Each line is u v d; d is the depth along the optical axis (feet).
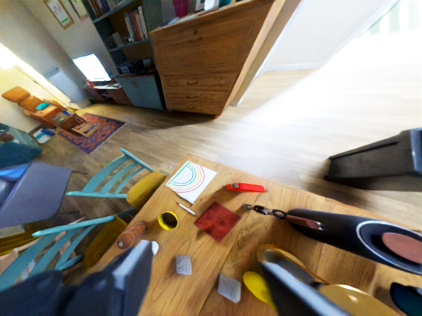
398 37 4.743
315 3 3.795
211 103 4.337
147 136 5.683
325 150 3.210
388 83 3.776
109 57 6.118
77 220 3.868
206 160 1.834
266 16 2.010
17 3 5.466
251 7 2.019
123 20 4.123
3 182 3.771
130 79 5.417
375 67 4.252
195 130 5.009
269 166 3.382
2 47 6.101
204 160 1.844
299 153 3.352
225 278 1.010
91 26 4.992
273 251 1.018
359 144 3.068
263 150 3.694
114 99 7.946
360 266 0.882
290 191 1.255
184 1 2.720
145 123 6.348
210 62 3.068
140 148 5.344
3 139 6.939
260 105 4.773
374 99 3.615
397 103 3.367
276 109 4.438
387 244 0.611
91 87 8.102
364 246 0.644
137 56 5.184
